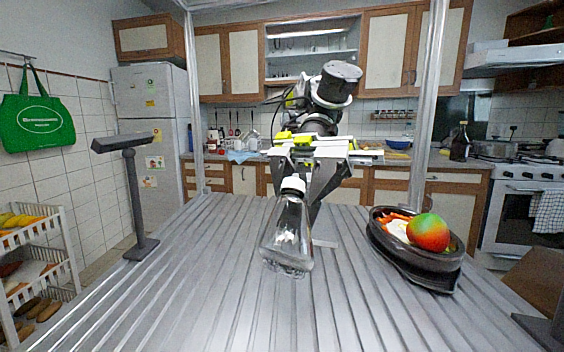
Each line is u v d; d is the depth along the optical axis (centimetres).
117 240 147.9
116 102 141.4
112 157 143.4
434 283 32.0
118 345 24.5
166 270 36.2
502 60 107.8
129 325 26.8
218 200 65.4
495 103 148.8
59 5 109.7
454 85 125.4
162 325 26.7
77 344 24.8
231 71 153.6
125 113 141.5
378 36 129.7
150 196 150.1
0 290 66.1
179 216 56.4
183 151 150.1
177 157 141.9
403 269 34.9
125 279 35.0
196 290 33.0
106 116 138.5
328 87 24.4
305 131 25.6
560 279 72.4
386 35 128.7
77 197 119.5
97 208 132.2
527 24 136.0
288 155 25.1
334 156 19.5
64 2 112.2
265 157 30.0
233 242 45.2
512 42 139.1
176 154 140.6
